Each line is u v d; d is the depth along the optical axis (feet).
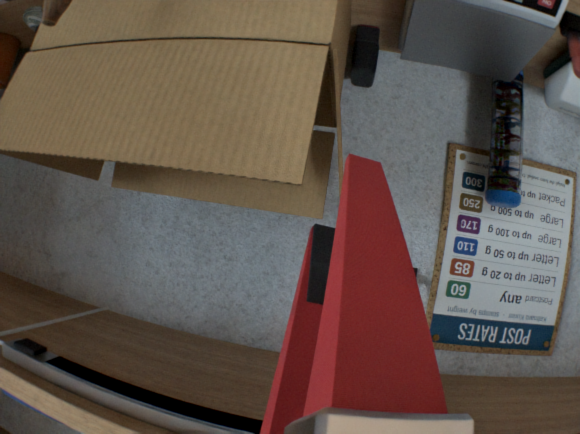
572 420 1.021
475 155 1.694
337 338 0.233
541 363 1.615
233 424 0.848
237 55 0.826
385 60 1.790
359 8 1.407
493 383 1.519
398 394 0.212
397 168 1.752
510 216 1.660
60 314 1.517
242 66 0.814
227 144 0.755
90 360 1.134
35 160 1.158
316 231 0.483
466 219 1.680
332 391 0.205
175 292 1.807
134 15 0.898
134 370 1.165
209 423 0.837
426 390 0.218
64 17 0.934
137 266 1.834
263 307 1.765
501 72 1.410
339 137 0.831
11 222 1.936
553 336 1.595
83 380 0.870
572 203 1.630
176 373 1.237
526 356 1.628
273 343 1.750
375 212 0.335
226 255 1.796
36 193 1.926
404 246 0.313
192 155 0.754
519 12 1.008
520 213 1.655
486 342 1.631
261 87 0.792
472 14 1.076
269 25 0.851
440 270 1.678
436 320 1.663
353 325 0.242
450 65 1.483
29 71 0.895
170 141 0.768
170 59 0.840
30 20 1.496
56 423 1.830
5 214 1.946
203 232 1.813
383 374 0.220
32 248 1.907
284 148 0.744
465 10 1.066
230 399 1.119
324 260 0.462
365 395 0.207
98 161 1.556
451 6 1.068
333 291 0.282
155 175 1.597
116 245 1.852
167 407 0.858
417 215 1.730
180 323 1.795
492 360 1.647
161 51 0.852
